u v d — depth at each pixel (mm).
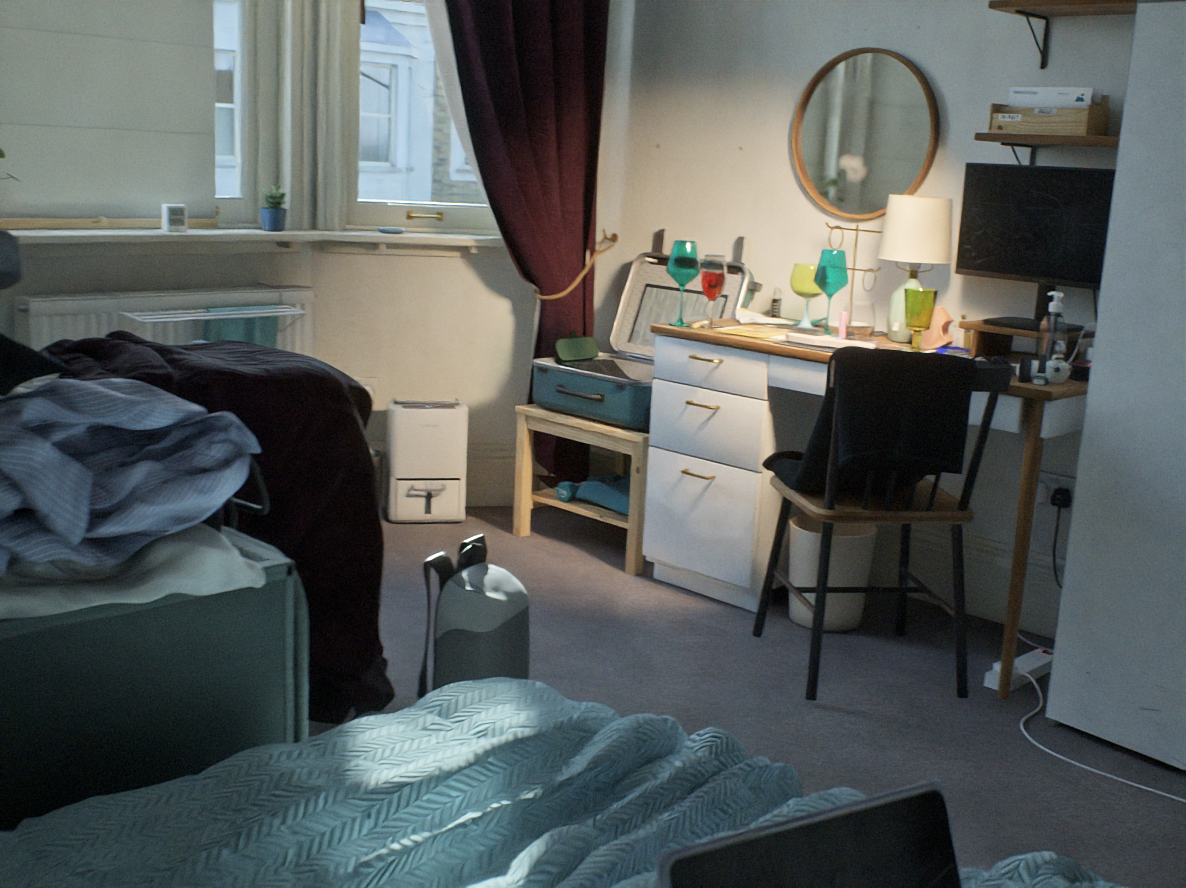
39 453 1377
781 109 4073
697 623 3608
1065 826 2583
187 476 1509
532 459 4684
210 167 4099
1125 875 2412
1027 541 3105
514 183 4153
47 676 1464
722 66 4209
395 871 1203
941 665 3394
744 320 3893
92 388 1438
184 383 2341
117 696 1529
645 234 4515
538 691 1703
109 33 3805
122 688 1532
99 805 1360
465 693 1668
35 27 3657
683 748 1497
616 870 1216
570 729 1521
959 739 2956
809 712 3060
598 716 1547
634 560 3978
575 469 4576
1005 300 3637
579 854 1242
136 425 1479
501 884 1179
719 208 4283
